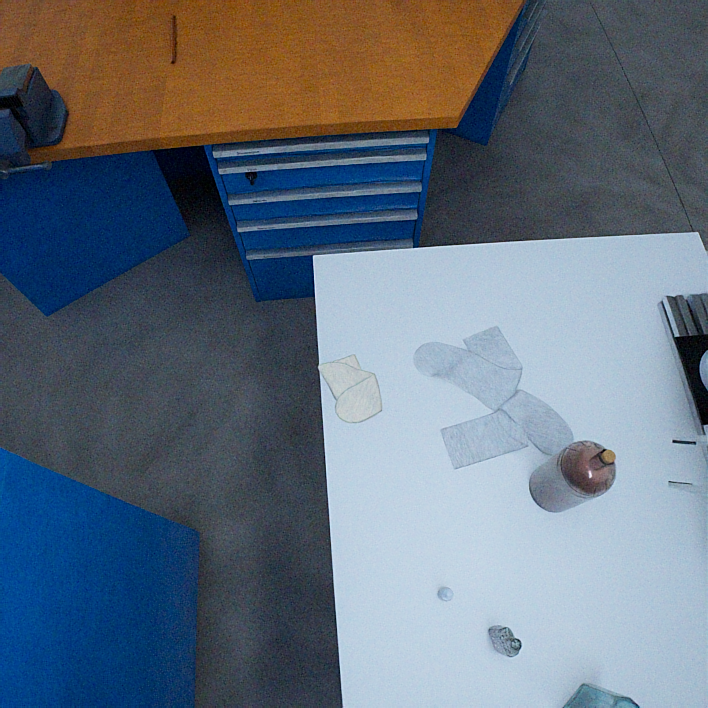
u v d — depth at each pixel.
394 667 0.864
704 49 2.667
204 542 1.728
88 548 0.919
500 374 1.060
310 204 1.580
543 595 0.905
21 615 0.702
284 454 1.841
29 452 1.846
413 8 1.429
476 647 0.875
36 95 1.209
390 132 1.349
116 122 1.271
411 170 1.481
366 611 0.900
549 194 2.266
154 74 1.336
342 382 1.053
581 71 2.575
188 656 1.416
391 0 1.444
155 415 1.898
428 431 1.023
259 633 1.619
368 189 1.510
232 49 1.368
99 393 1.932
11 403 1.919
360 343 1.095
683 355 1.028
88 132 1.260
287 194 1.506
